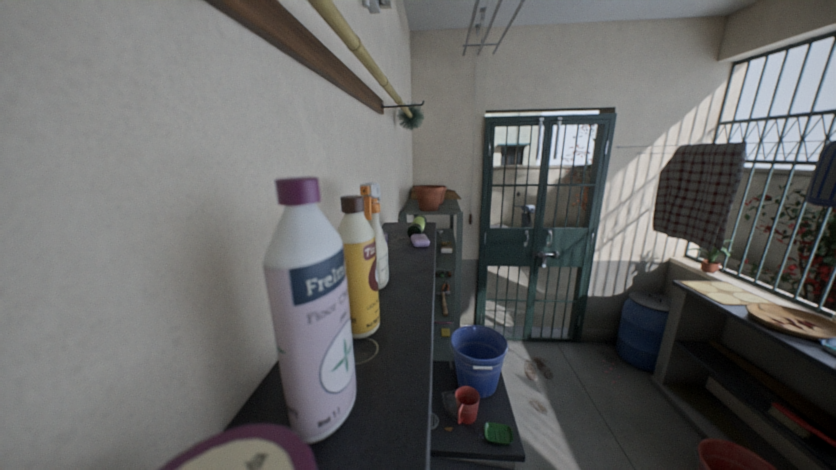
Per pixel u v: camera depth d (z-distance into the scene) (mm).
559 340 2840
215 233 294
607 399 2186
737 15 1998
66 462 177
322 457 276
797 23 1663
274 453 179
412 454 277
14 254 155
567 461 1755
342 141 681
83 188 184
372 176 992
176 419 251
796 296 1756
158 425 235
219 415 301
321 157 559
